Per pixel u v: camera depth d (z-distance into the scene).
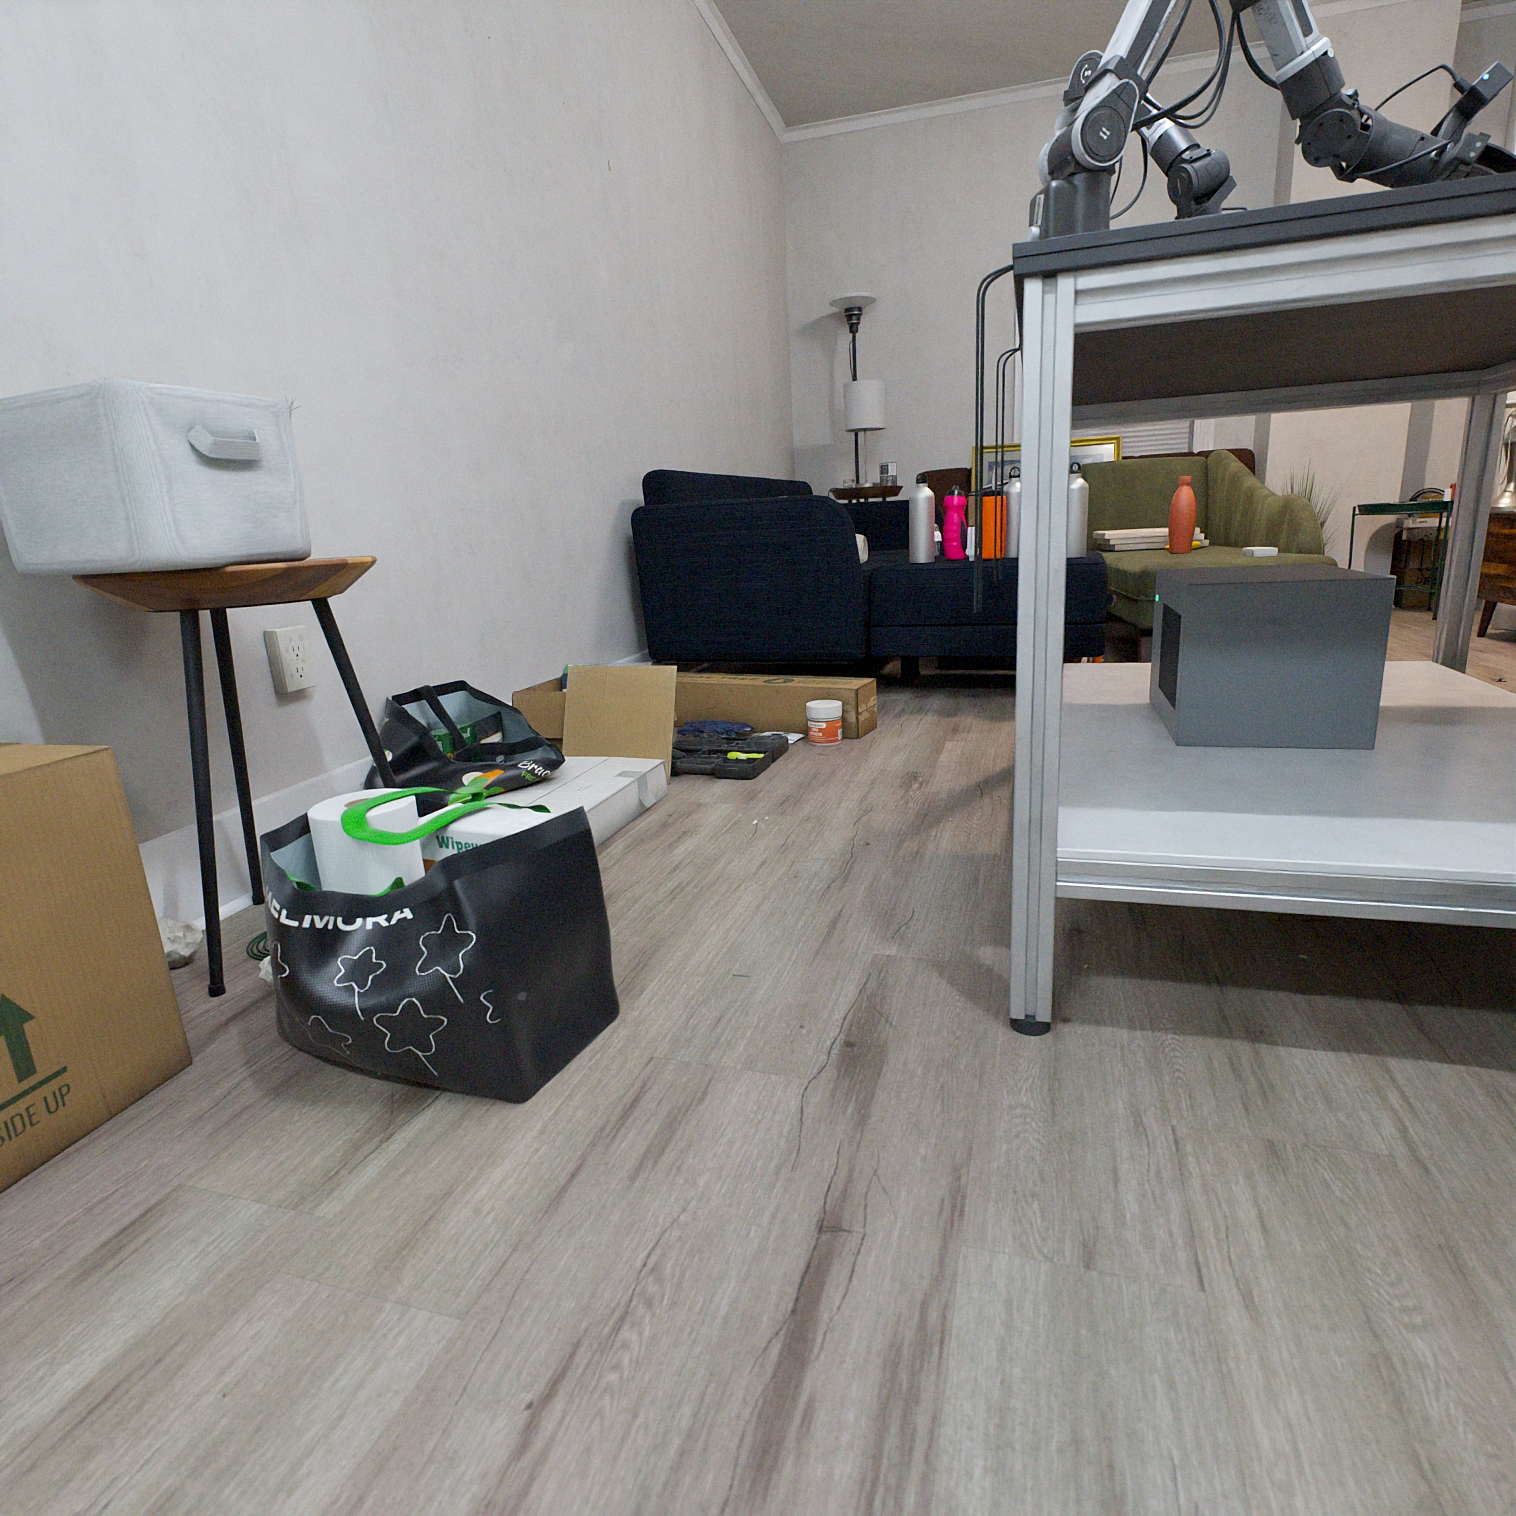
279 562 1.172
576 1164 0.852
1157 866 0.926
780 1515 0.541
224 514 1.086
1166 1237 0.729
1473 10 4.063
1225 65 1.050
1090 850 0.943
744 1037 1.047
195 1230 0.795
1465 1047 0.953
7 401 1.032
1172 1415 0.587
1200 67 4.396
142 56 1.343
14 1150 0.865
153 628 1.375
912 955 1.220
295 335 1.638
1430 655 3.178
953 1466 0.563
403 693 1.934
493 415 2.268
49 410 1.011
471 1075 0.933
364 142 1.803
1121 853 0.933
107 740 1.308
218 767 1.493
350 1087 0.993
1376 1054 0.950
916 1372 0.626
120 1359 0.671
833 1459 0.571
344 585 1.271
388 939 0.952
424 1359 0.657
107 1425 0.620
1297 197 4.178
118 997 0.965
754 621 2.849
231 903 1.493
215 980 1.212
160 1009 1.013
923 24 3.963
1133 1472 0.553
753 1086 0.955
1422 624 3.906
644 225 3.173
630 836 1.760
